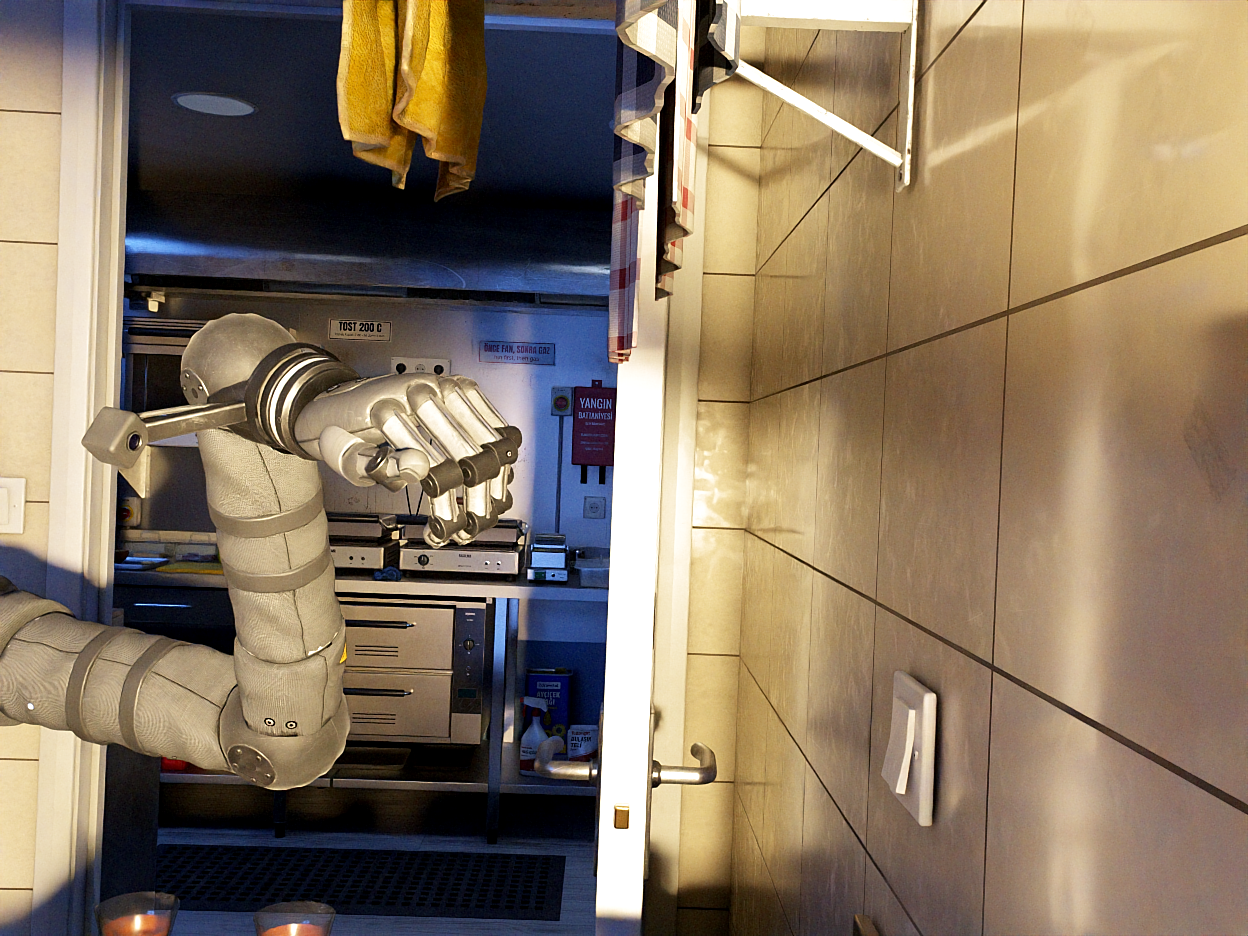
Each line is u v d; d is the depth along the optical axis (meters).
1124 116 0.549
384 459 0.594
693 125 0.626
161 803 4.426
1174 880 0.474
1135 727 0.512
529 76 2.951
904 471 0.920
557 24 1.977
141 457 4.664
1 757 1.933
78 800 1.937
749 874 1.721
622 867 1.071
